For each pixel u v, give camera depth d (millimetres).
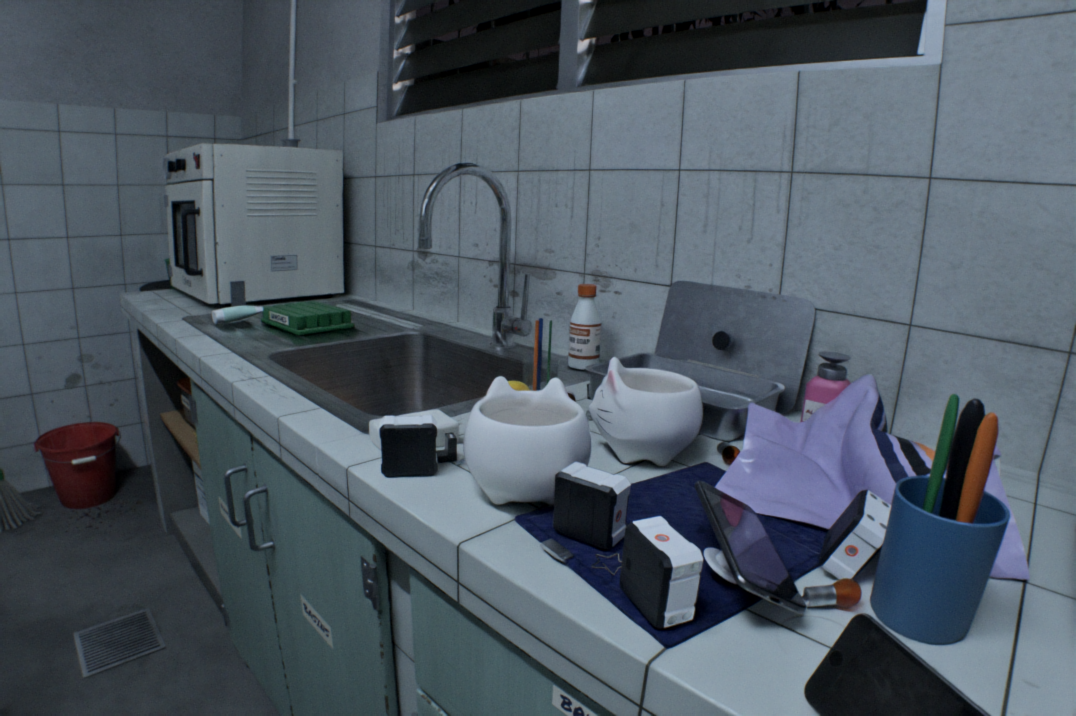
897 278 764
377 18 1571
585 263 1161
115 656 1312
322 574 768
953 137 685
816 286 849
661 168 1010
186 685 1261
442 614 556
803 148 831
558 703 449
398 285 1647
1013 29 615
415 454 618
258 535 961
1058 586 432
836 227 815
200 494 1825
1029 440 666
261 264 1564
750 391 883
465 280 1432
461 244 1425
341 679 794
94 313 2142
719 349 926
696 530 530
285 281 1624
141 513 2003
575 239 1171
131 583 1607
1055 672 339
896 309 771
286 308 1355
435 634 572
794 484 612
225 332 1271
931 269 730
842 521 471
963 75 663
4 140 1816
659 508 570
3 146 1817
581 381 1001
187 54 2193
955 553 353
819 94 800
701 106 937
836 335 837
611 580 452
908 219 742
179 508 1899
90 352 2155
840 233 812
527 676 474
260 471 891
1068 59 583
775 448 634
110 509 2003
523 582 452
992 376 691
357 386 1246
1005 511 364
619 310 1119
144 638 1391
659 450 650
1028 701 317
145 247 2239
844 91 774
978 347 700
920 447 527
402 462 617
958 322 714
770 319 899
